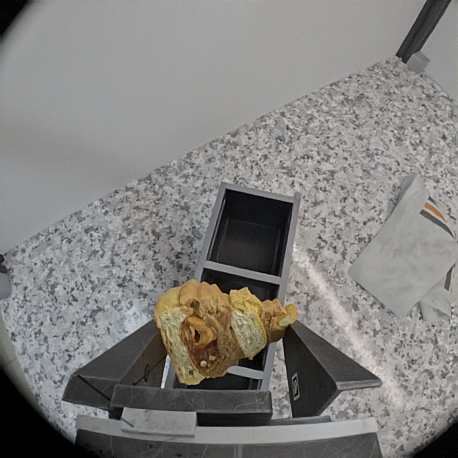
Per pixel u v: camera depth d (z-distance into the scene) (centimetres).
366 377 9.2
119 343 11.4
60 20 21.2
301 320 41.7
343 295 43.4
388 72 63.4
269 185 50.2
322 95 59.1
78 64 25.9
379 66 64.0
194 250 45.0
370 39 53.5
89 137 35.0
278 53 42.5
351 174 51.9
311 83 56.1
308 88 57.2
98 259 43.6
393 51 63.9
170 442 6.9
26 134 28.5
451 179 52.7
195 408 7.5
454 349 40.4
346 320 41.9
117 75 29.9
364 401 37.4
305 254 45.7
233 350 16.1
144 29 27.1
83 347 38.4
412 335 41.3
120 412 7.5
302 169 51.8
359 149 54.2
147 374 11.3
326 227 47.6
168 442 6.9
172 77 35.0
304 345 12.8
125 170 45.5
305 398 11.8
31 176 33.9
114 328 39.8
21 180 33.3
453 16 50.3
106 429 6.9
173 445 6.8
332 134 55.2
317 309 42.4
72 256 43.6
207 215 47.5
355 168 52.4
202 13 29.3
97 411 35.0
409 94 61.0
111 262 43.6
